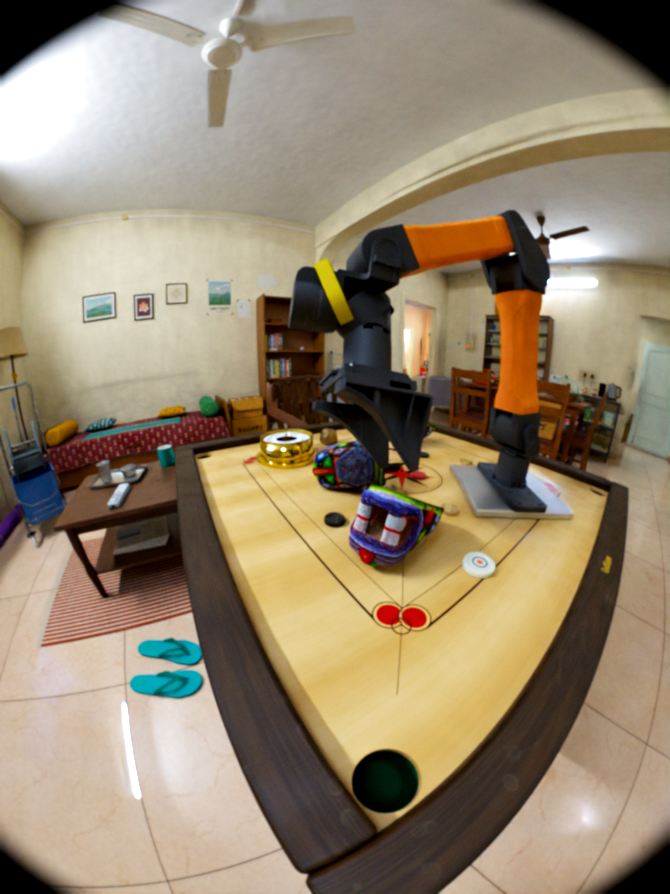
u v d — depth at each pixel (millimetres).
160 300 2241
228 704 130
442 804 68
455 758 102
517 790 63
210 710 548
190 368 2685
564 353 2959
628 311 1941
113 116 483
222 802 308
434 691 153
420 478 508
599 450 2544
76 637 640
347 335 278
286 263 2804
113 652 644
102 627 721
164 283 2191
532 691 121
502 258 298
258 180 1688
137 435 1953
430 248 246
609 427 2372
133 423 2278
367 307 261
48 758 220
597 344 2485
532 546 302
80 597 820
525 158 804
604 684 453
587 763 256
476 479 480
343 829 61
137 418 2525
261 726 119
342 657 187
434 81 530
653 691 324
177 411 2404
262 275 2720
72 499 848
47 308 1563
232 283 2582
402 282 3791
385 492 276
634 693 364
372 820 71
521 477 409
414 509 261
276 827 60
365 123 999
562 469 526
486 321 3681
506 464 418
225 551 310
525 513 362
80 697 447
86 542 1172
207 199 1858
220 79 426
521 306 298
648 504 1458
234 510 403
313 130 1084
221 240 2311
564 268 2489
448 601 237
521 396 351
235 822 265
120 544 975
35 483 1042
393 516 258
